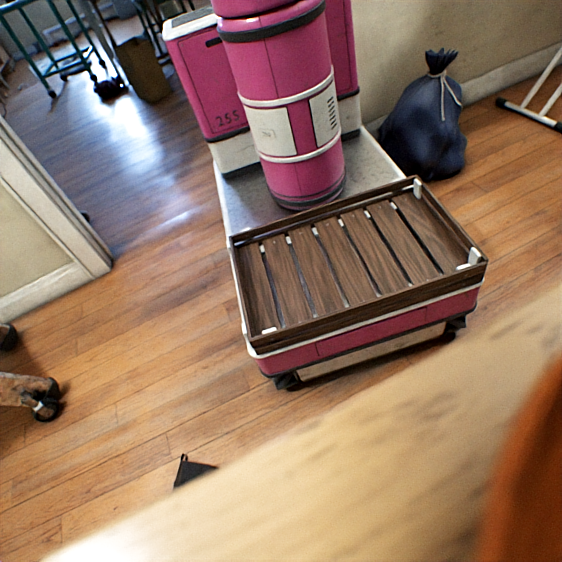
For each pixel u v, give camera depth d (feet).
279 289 2.771
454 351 0.376
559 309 0.375
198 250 4.616
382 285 2.576
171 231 4.969
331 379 3.168
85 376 3.808
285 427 3.002
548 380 0.173
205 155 6.078
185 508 0.342
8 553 2.839
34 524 2.946
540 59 5.182
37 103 10.876
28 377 3.400
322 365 2.866
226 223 3.491
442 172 4.289
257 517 0.323
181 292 4.234
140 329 4.033
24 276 4.379
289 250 2.998
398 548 0.285
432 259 2.672
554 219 3.635
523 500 0.195
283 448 0.357
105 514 2.876
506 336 0.372
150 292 4.357
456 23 4.354
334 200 3.327
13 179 3.554
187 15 3.081
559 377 0.175
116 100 9.035
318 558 0.293
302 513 0.317
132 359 3.802
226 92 3.236
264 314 2.661
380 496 0.311
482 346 0.372
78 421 3.484
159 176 6.017
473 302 2.658
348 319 2.438
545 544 0.208
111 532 0.342
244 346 3.583
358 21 3.906
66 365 3.964
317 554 0.295
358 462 0.333
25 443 3.464
